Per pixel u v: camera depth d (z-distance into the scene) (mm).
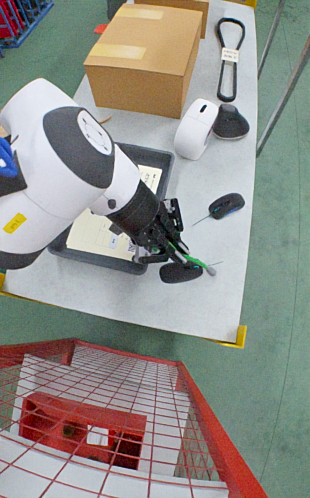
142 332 1367
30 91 238
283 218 1527
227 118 544
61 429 692
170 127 606
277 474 1135
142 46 515
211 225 540
